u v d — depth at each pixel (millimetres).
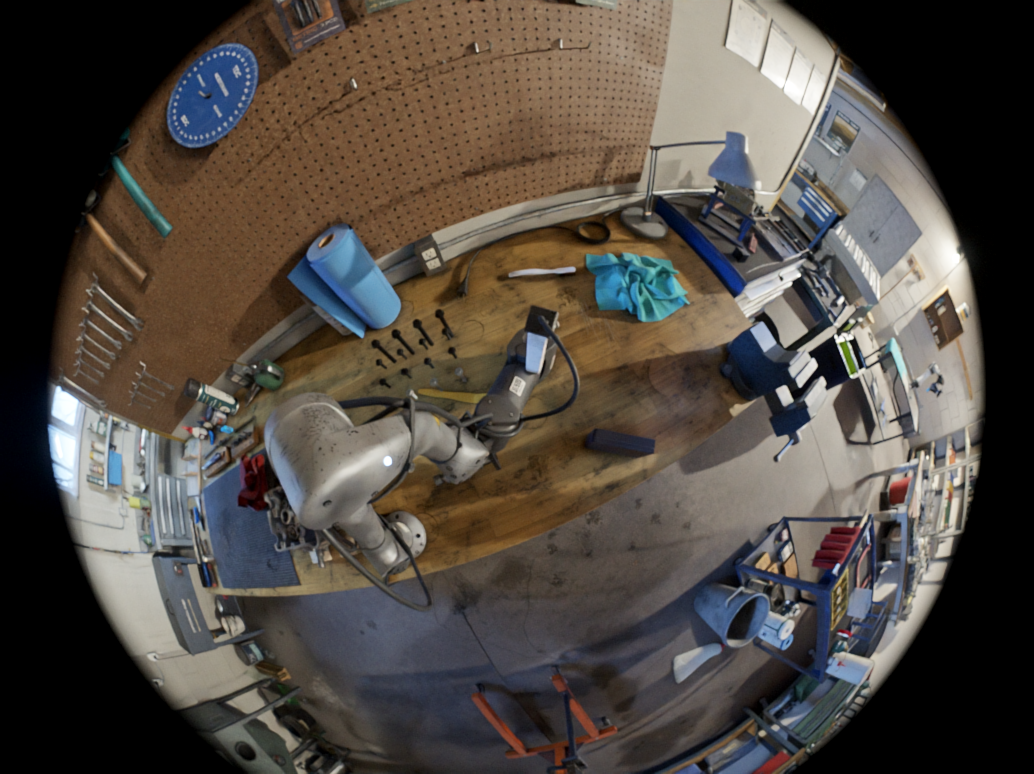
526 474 513
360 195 416
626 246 695
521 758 610
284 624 1017
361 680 900
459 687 924
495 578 1190
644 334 594
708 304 613
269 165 234
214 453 578
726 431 1332
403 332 646
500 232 714
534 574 1186
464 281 668
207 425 589
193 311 328
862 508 850
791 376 352
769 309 1595
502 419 372
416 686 916
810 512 1029
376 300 571
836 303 702
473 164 467
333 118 235
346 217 444
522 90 322
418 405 195
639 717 705
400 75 217
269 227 343
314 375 632
